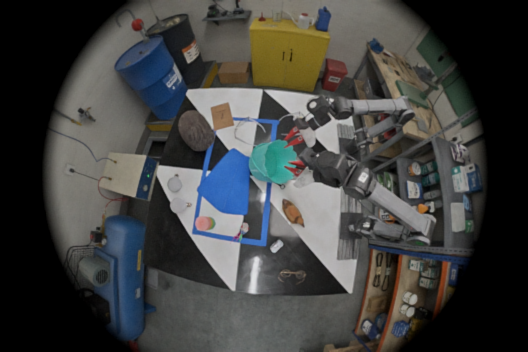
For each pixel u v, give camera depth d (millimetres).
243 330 1239
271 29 1262
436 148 774
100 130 1083
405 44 1194
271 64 1740
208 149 856
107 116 1134
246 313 1311
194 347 1121
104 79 951
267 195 785
